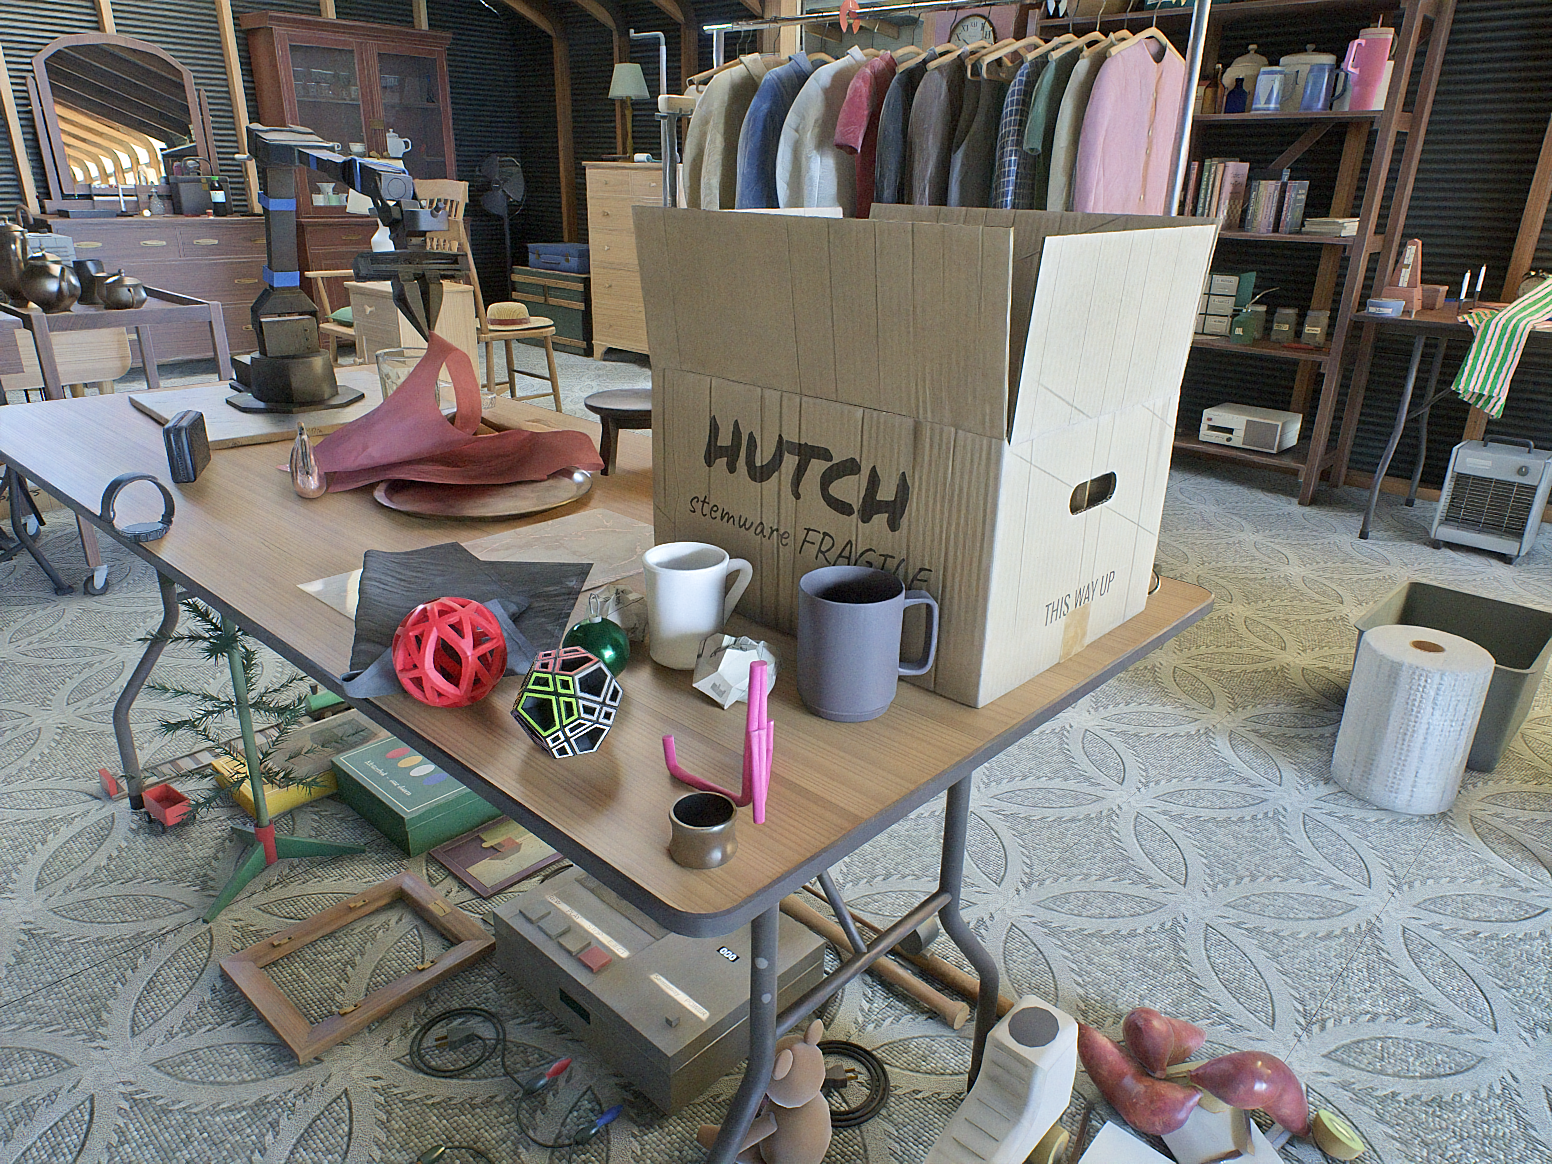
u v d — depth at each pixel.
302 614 1.036
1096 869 1.892
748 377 0.959
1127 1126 1.389
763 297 0.908
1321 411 3.874
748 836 0.707
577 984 1.462
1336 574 3.317
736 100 3.030
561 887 1.643
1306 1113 1.360
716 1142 1.003
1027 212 1.096
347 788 2.012
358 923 1.724
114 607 2.896
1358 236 3.659
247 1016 1.537
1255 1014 1.578
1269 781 2.180
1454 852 1.968
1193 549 3.512
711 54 6.102
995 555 0.827
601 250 6.351
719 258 0.927
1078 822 2.027
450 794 1.915
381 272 1.416
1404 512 3.941
